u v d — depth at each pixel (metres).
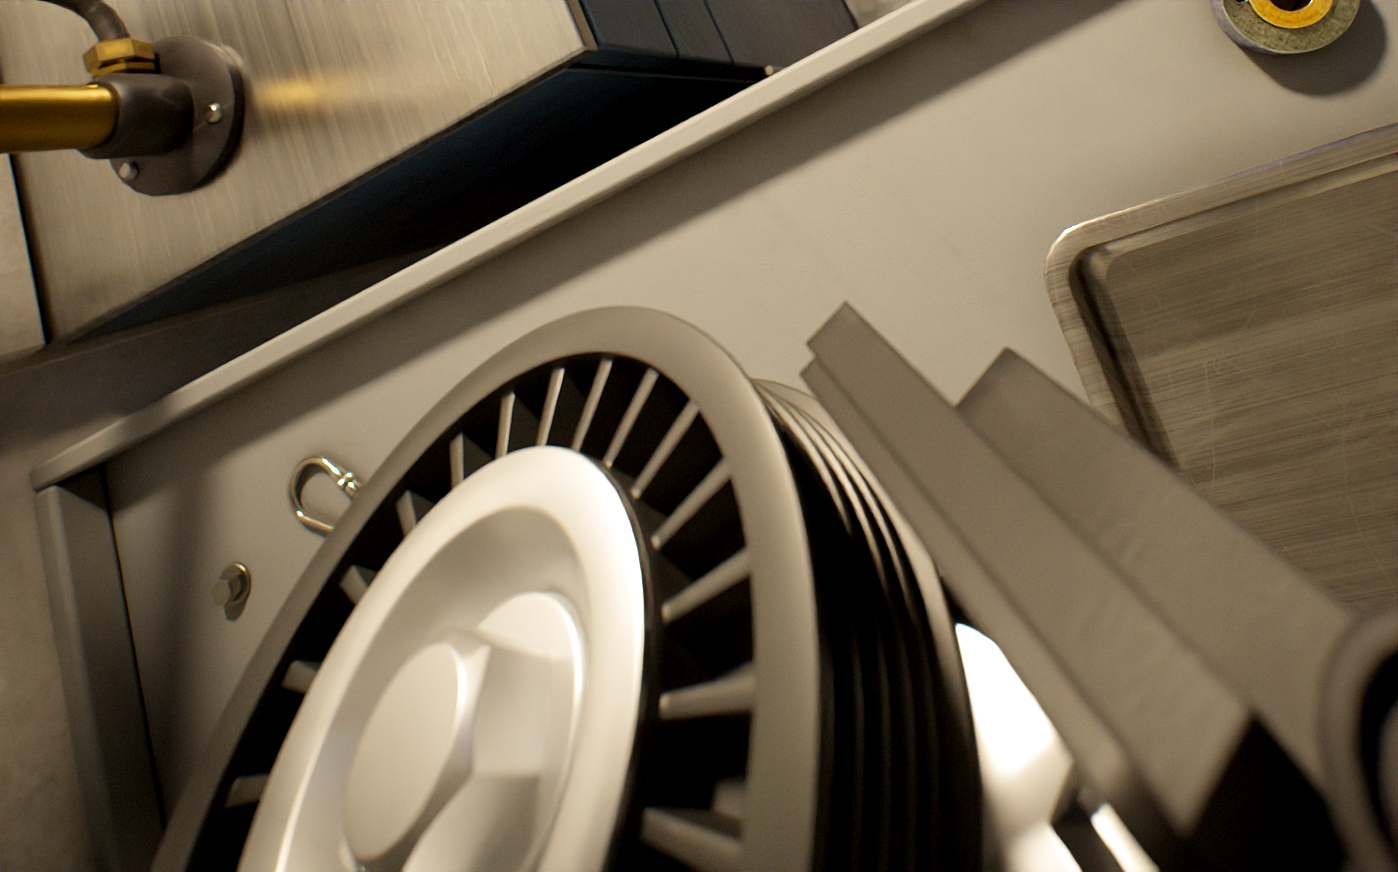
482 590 0.060
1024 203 0.279
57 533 0.338
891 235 0.289
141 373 0.399
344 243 0.445
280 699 0.063
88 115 0.316
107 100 0.324
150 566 0.347
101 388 0.382
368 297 0.317
